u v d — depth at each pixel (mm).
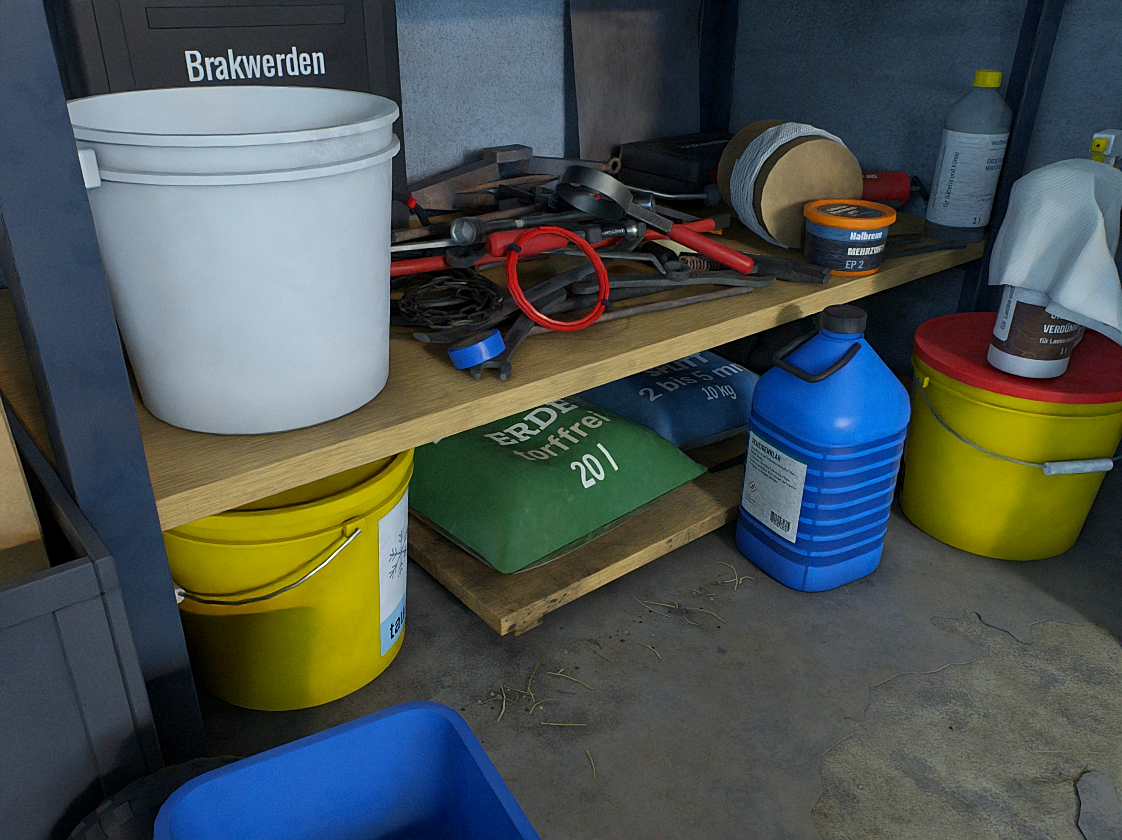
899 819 854
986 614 1119
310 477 792
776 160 1261
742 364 1661
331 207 743
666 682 1005
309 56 1139
